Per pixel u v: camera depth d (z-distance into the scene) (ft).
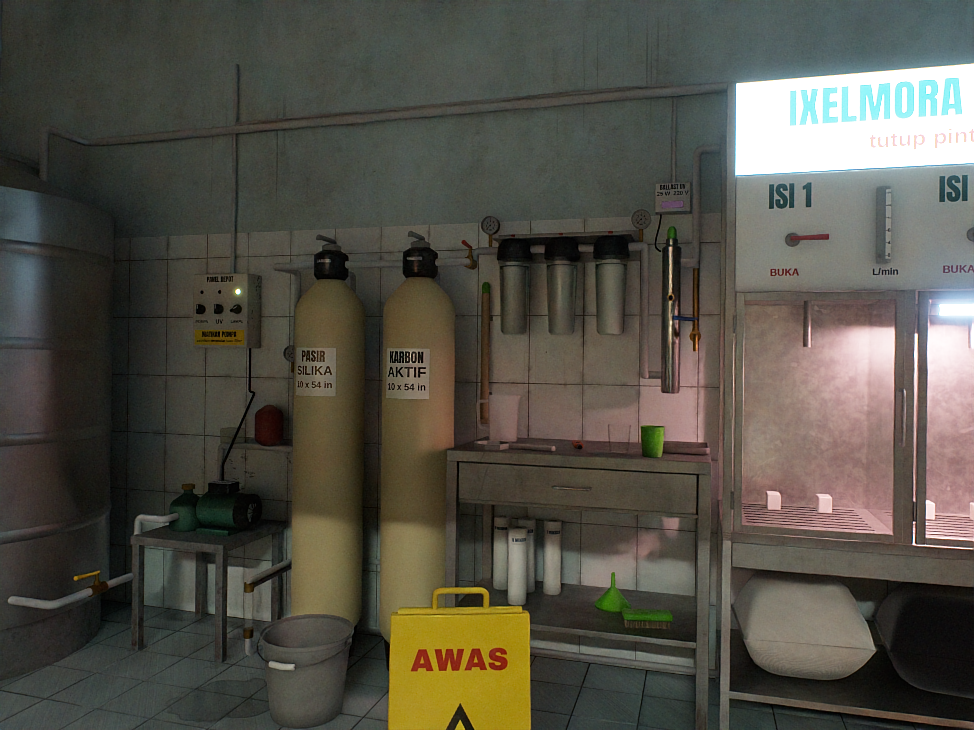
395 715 4.410
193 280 9.999
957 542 5.931
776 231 6.402
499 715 4.454
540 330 8.645
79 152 10.562
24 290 7.810
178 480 10.044
